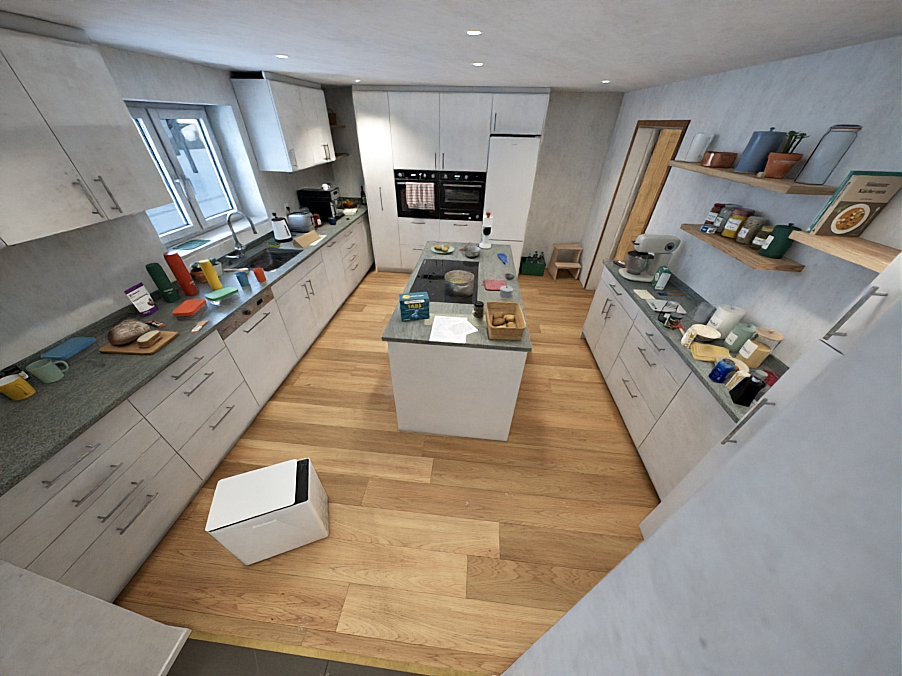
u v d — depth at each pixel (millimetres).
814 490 185
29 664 873
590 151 3983
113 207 1509
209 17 1172
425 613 1472
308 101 3119
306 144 3140
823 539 179
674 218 2509
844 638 166
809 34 1220
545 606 1501
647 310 2092
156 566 1605
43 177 1267
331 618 1451
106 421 1350
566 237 4677
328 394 2625
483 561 1650
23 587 849
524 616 1469
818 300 1425
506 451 2203
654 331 2029
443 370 1897
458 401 2059
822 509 181
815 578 182
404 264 4582
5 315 1415
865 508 162
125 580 1537
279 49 1703
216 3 1023
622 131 3567
